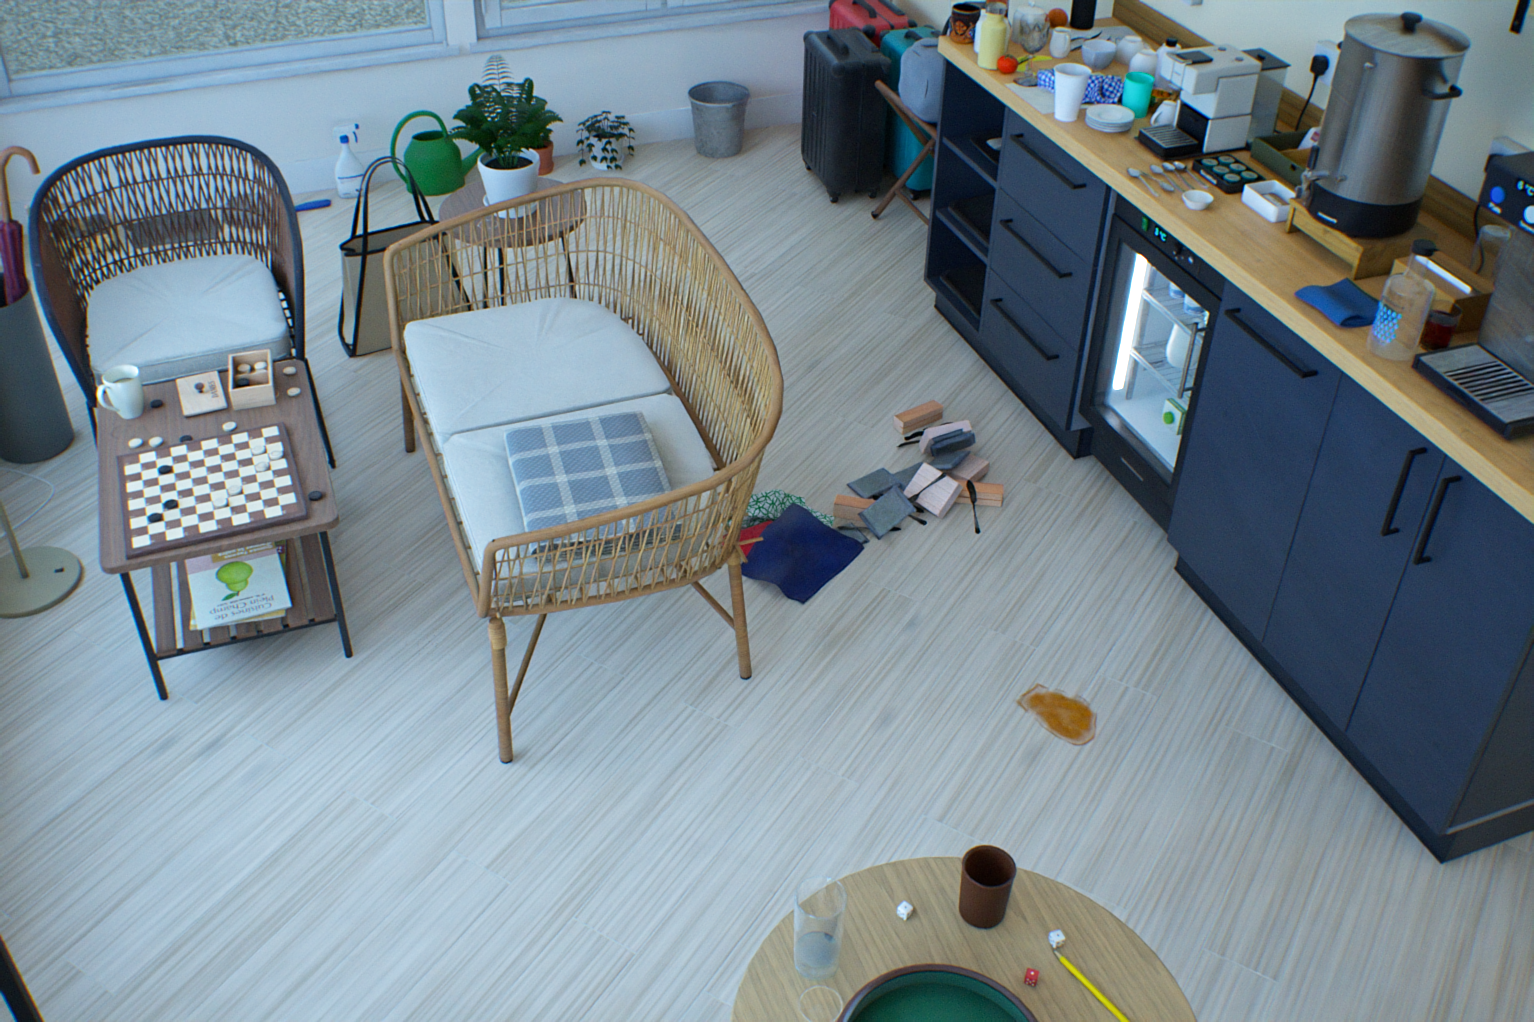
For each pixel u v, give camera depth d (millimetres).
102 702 3274
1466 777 2785
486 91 3850
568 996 2698
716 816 3045
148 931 2790
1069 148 3638
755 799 3084
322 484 3236
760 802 3078
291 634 3464
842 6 5479
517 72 5396
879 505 3794
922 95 4589
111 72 4913
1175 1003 1845
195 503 3151
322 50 5128
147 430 3393
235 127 5140
